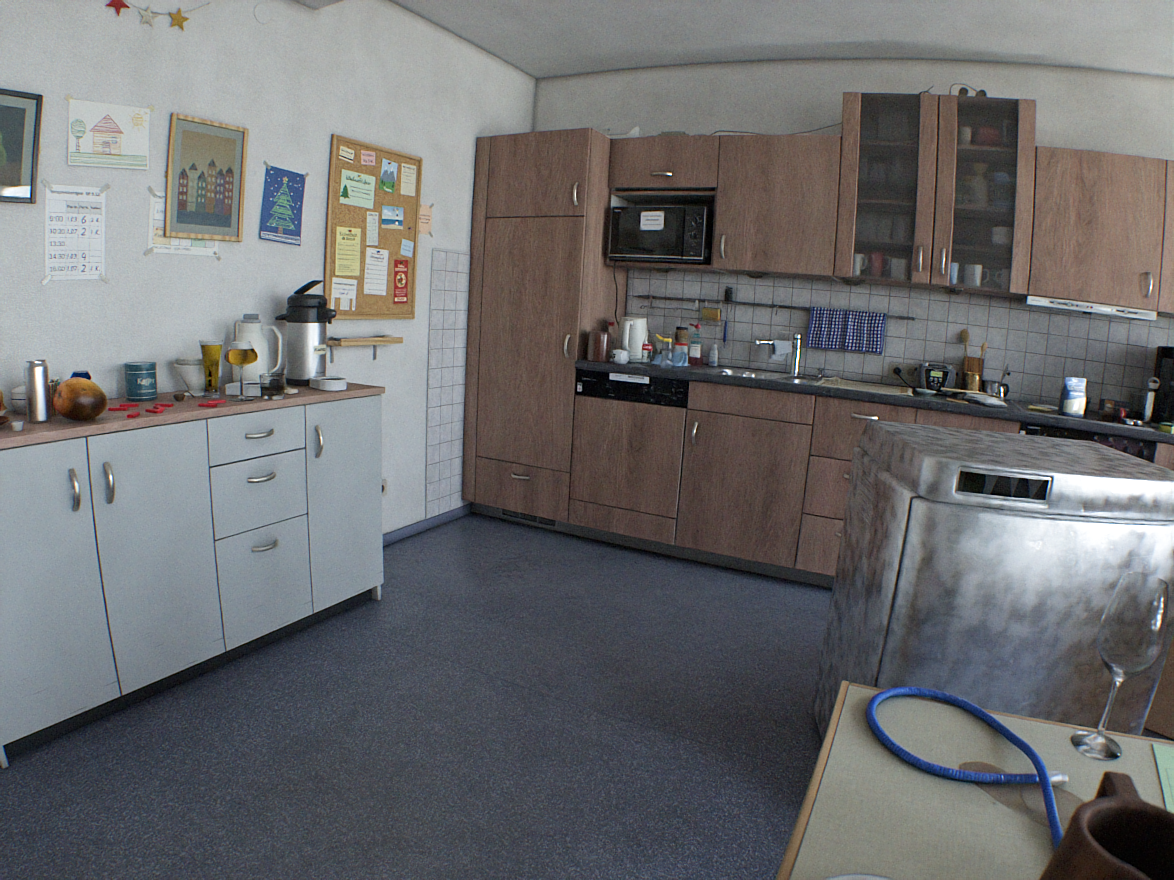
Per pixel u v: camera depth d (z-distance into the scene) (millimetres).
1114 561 1259
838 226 3075
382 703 2048
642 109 3760
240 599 2128
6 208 1627
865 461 1805
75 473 1563
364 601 2767
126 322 2066
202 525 1968
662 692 2237
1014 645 1325
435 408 3664
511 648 2485
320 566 2449
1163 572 1259
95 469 1627
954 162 2785
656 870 1434
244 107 2320
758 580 3274
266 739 1784
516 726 1995
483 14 3027
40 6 1555
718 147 3273
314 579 2428
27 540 1464
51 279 1800
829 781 690
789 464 3110
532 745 1905
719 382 3190
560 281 3506
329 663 2250
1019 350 3056
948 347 3216
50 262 1787
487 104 3651
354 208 2920
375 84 2893
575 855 1474
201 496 1955
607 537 3703
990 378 3140
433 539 3586
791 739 1973
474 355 3808
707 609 2921
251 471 2121
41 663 1509
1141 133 2615
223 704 1918
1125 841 389
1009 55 2760
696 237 3351
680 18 2963
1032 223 2688
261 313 2583
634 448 3451
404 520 3563
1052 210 2620
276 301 2640
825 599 3063
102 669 1679
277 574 2265
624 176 3518
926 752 736
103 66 1794
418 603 2802
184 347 2291
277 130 2480
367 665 2268
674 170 3393
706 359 3809
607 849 1499
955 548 1331
